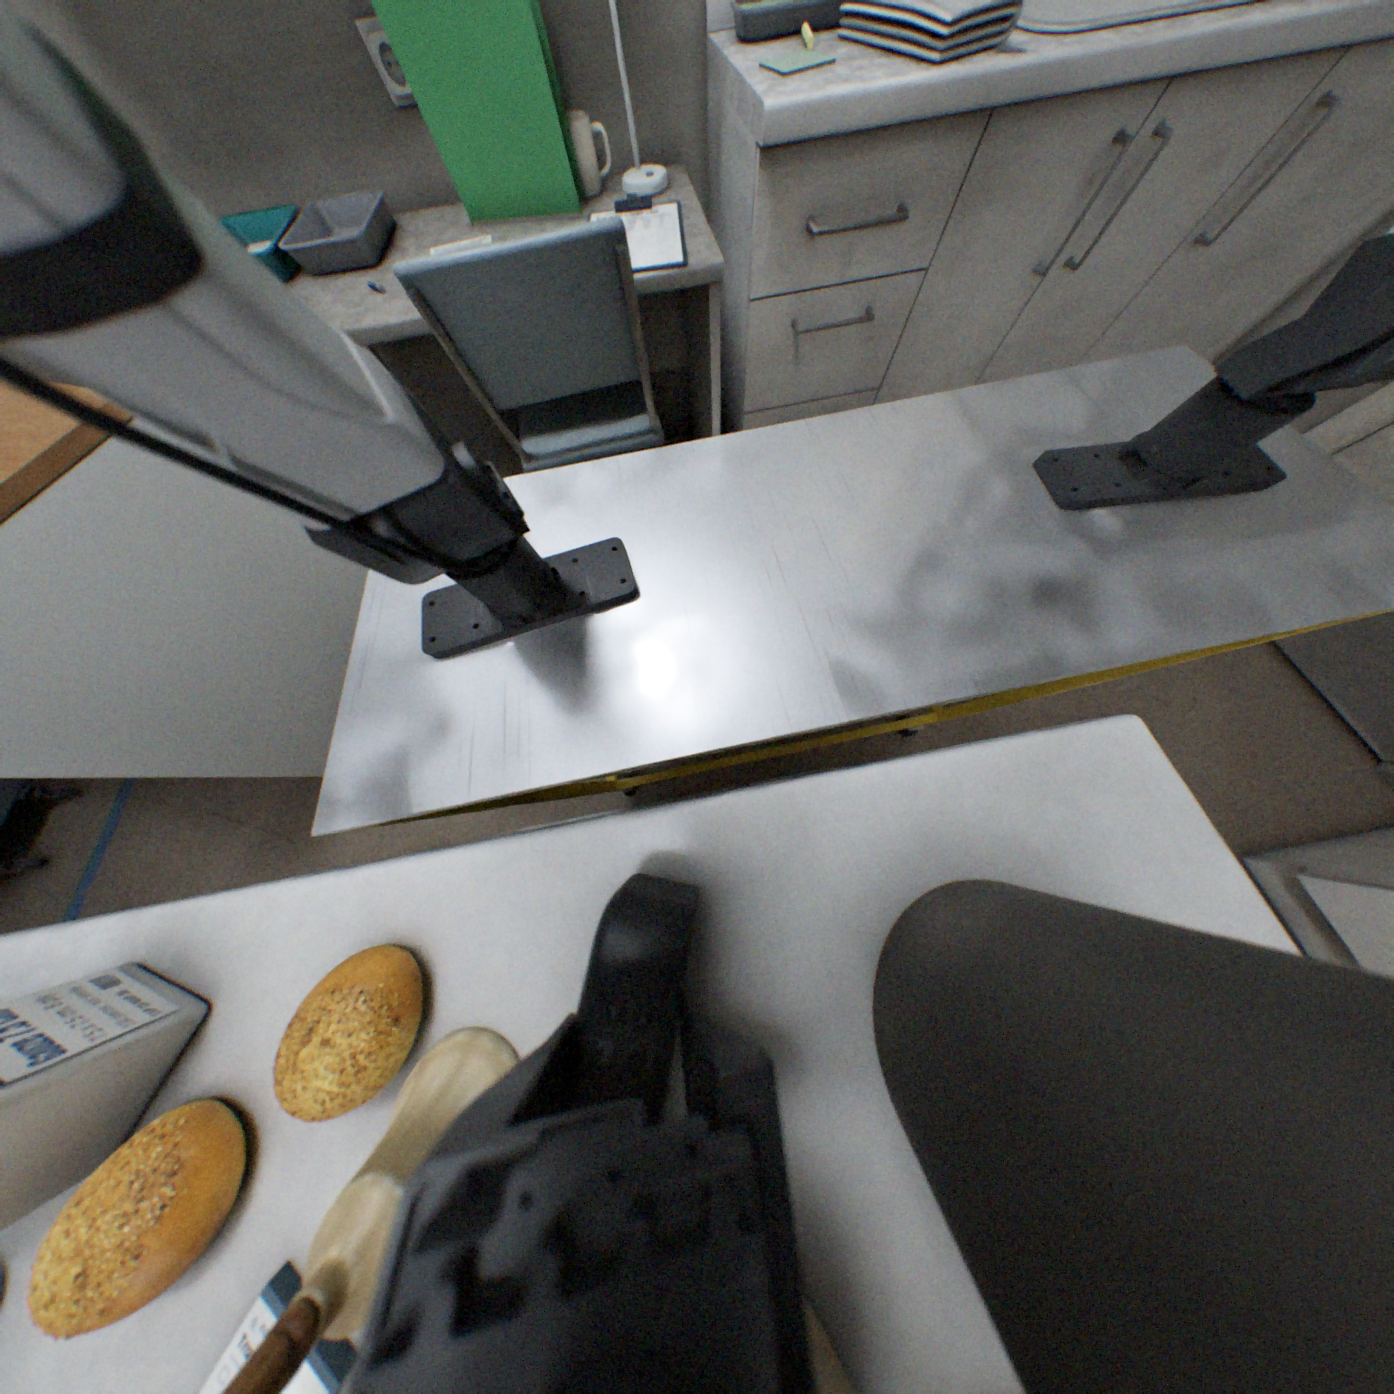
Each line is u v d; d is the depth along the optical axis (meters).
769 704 0.235
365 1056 0.161
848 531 0.286
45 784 1.101
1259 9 0.501
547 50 0.573
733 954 0.191
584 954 0.195
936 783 0.217
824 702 0.234
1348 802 0.869
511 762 0.231
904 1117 0.142
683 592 0.273
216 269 0.074
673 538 0.294
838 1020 0.178
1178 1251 0.056
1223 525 0.266
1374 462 0.829
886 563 0.272
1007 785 0.214
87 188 0.058
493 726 0.241
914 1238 0.150
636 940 0.142
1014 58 0.489
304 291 0.659
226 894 0.220
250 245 0.733
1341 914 0.685
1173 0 0.641
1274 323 0.926
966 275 0.727
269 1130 0.176
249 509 0.612
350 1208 0.125
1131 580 0.253
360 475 0.117
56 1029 0.162
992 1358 0.137
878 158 0.560
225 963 0.204
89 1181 0.151
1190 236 0.735
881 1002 0.168
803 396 0.904
